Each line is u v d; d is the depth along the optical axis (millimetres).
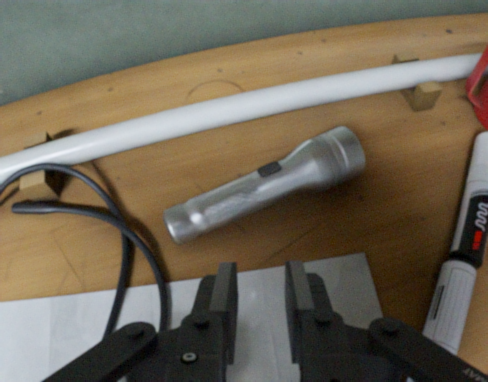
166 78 380
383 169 318
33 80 368
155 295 267
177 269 279
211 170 321
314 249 284
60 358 245
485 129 340
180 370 77
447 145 330
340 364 77
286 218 297
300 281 126
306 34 412
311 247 285
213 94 366
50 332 254
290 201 305
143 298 266
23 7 294
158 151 333
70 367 83
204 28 381
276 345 249
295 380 237
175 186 315
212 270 278
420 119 346
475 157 302
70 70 374
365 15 419
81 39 346
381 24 423
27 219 303
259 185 274
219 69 385
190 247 287
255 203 276
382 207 300
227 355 108
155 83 377
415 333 93
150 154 332
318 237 289
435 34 416
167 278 275
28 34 319
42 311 262
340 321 101
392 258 278
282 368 241
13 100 380
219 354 89
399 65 332
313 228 293
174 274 277
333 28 418
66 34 335
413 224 292
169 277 276
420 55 394
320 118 348
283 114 351
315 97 321
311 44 403
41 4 298
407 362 83
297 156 280
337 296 264
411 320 255
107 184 318
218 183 315
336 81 321
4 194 316
